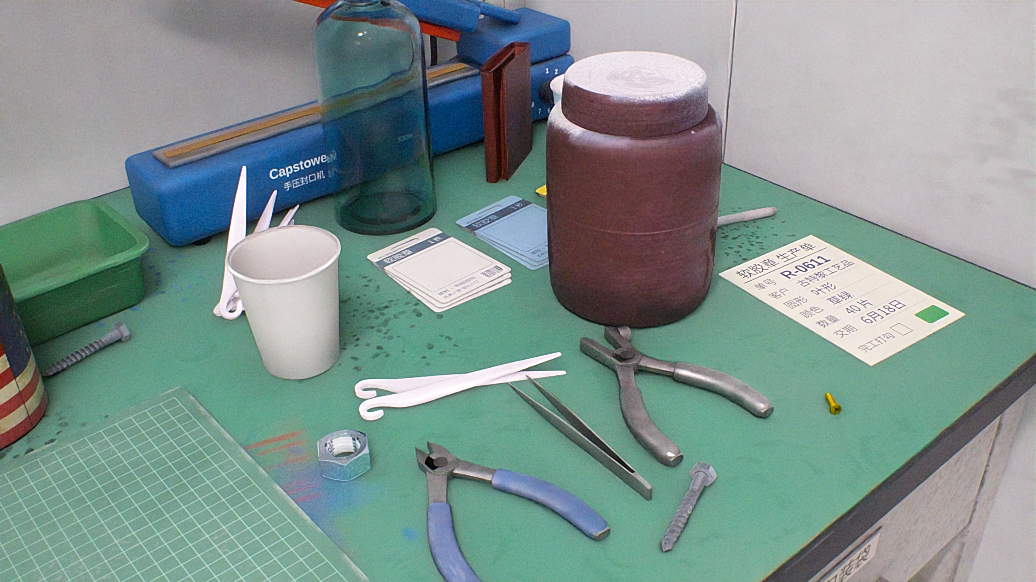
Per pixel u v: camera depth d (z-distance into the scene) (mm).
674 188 642
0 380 589
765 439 600
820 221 834
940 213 835
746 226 827
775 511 548
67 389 658
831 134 893
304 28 985
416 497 565
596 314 699
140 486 572
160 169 797
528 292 749
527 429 613
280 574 514
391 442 606
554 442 602
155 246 824
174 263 799
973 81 770
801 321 705
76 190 898
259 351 666
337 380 660
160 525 545
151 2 875
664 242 661
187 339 705
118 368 677
